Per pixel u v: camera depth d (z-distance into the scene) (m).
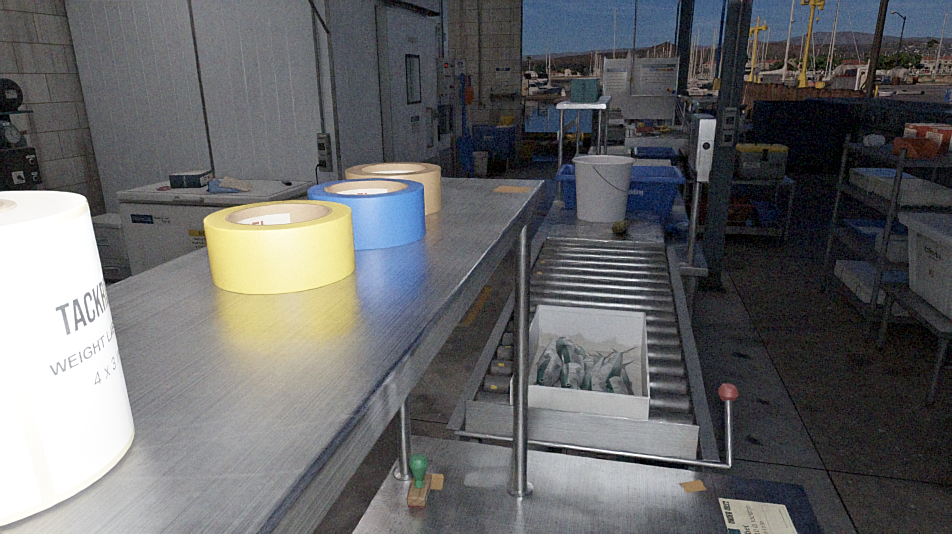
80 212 0.228
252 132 4.438
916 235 3.231
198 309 0.416
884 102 10.459
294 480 0.238
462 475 1.102
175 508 0.223
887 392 3.117
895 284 3.440
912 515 2.252
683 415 1.254
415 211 0.574
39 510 0.220
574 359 1.367
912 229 3.262
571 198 3.060
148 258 4.085
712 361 3.476
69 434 0.225
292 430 0.272
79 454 0.229
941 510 2.276
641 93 8.057
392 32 4.902
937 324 2.890
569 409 1.154
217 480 0.238
